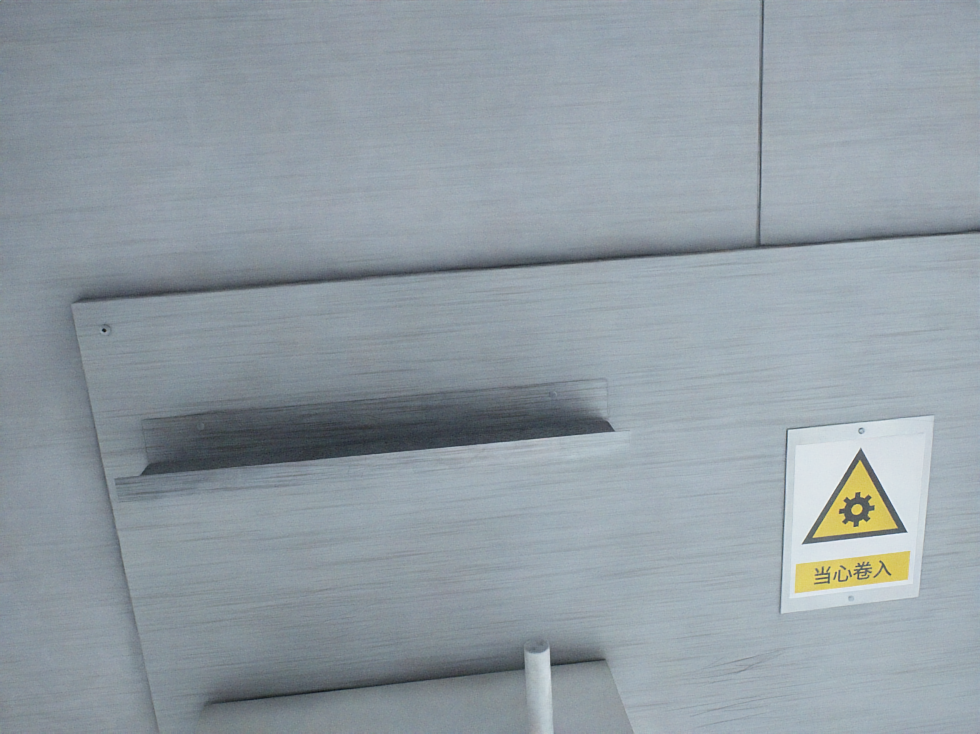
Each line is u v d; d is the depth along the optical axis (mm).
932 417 956
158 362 853
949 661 1052
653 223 889
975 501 994
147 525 898
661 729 1035
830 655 1031
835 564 994
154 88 805
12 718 967
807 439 947
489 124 845
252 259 857
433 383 888
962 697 1070
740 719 1043
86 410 881
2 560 915
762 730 1051
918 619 1030
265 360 864
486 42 825
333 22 806
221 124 820
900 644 1038
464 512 931
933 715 1073
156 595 921
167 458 879
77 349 863
